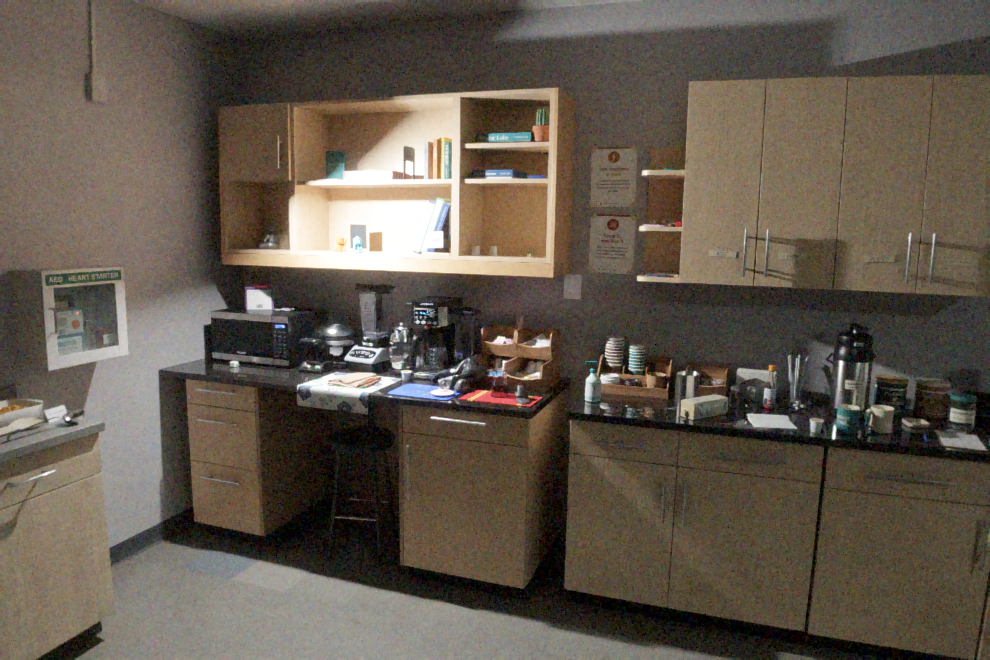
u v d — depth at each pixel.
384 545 3.566
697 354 3.215
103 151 3.057
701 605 2.759
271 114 3.428
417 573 3.229
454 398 2.999
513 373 3.283
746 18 2.951
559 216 3.101
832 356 3.018
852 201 2.614
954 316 2.833
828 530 2.553
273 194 3.870
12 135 2.646
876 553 2.505
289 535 3.605
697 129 2.770
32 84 2.706
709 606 2.748
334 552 3.473
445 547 3.054
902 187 2.549
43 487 2.355
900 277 2.592
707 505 2.698
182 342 3.602
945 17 2.696
